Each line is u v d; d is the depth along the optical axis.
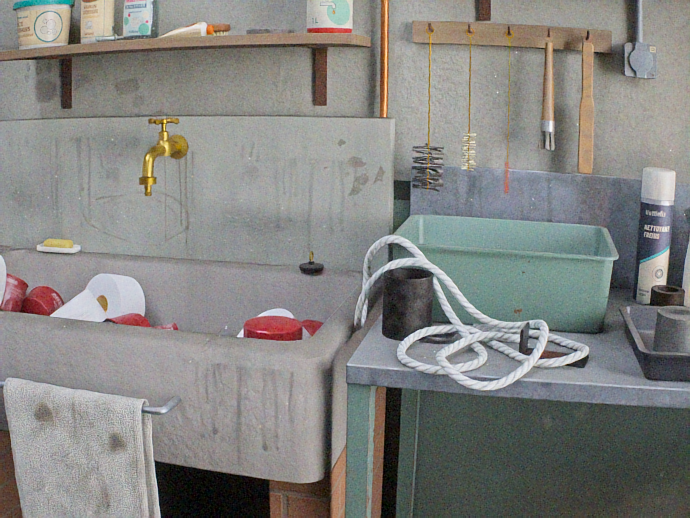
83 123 1.721
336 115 1.620
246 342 1.194
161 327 1.501
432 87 1.558
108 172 1.732
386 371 1.125
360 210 1.609
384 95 1.561
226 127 1.640
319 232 1.641
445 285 1.299
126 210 1.742
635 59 1.394
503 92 1.524
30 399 1.225
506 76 1.515
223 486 1.893
